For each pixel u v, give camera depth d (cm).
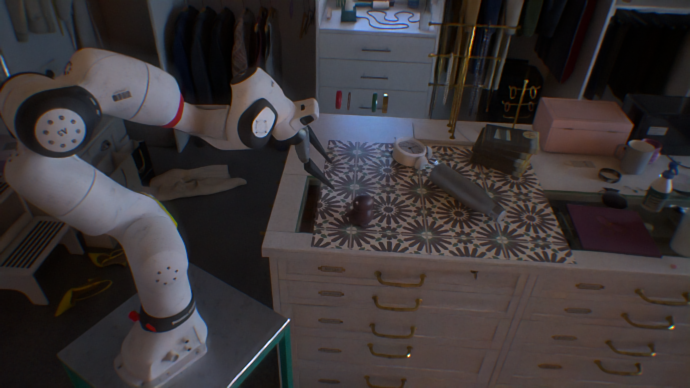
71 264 249.3
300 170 160.8
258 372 202.1
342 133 181.4
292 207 144.8
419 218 141.8
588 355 151.1
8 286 220.8
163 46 299.0
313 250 130.1
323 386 172.8
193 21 315.9
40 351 207.6
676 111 165.3
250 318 125.7
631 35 302.4
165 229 95.9
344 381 170.0
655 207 145.7
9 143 240.2
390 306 143.7
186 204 291.7
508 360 155.4
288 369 136.5
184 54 300.1
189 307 111.2
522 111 336.6
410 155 159.4
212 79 307.3
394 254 129.6
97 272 245.3
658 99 172.8
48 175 78.5
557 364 155.9
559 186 157.1
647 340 145.9
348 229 137.1
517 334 147.4
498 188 155.1
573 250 132.7
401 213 143.5
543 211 146.0
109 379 110.8
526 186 156.4
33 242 228.5
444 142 176.2
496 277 134.3
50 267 247.3
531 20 273.5
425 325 148.7
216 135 106.6
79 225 86.1
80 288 227.0
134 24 345.8
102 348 117.3
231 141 104.3
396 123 188.8
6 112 74.0
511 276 133.6
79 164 83.4
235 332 122.0
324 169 161.4
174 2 311.8
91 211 84.8
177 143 334.0
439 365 160.5
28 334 214.4
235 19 338.7
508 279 134.4
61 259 252.0
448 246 132.4
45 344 210.5
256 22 293.0
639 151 158.3
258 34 307.6
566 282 133.6
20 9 252.1
